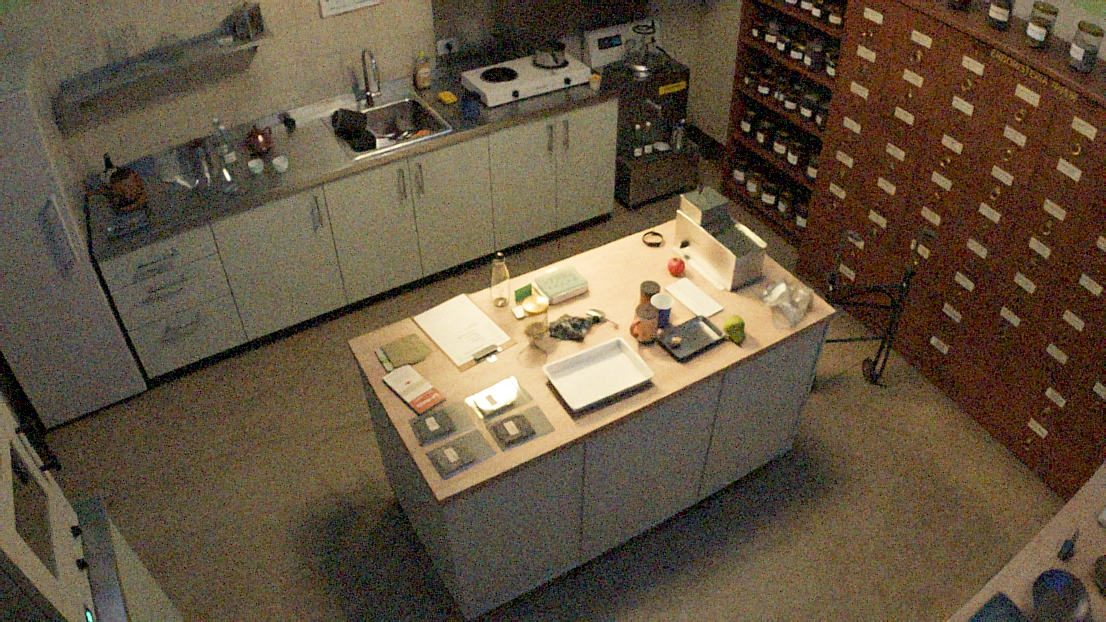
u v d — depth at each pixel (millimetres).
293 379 3740
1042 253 2823
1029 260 2897
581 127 4121
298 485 3258
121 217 3212
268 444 3428
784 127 4309
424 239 4017
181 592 2825
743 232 2865
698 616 2788
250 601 2818
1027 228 2862
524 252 4487
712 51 4946
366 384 2682
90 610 1781
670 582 2905
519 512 2442
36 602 1476
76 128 3275
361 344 2650
